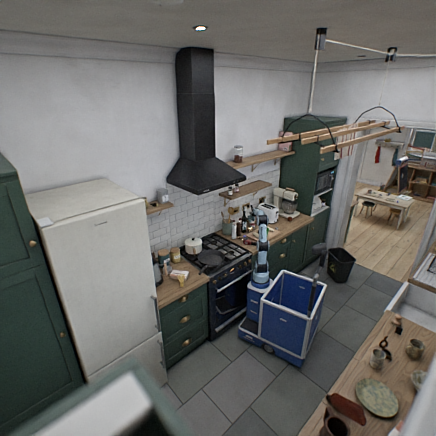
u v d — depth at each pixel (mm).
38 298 1588
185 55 2203
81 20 1314
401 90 3052
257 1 1050
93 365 1883
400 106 3100
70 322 1674
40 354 1696
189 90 2287
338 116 3637
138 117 2263
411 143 6861
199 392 2453
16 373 1630
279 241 3297
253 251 2926
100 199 1774
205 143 2512
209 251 2825
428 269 2541
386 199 5292
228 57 2641
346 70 3399
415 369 1673
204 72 2284
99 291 1744
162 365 2322
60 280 1552
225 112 2885
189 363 2718
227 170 2596
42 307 1619
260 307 2632
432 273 2526
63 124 1911
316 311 2526
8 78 1643
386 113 3221
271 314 2573
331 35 1727
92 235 1603
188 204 2905
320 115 3814
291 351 2595
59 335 1735
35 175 1887
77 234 1541
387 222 5543
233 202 3391
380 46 2187
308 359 2745
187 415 2278
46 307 1635
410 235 5043
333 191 3988
